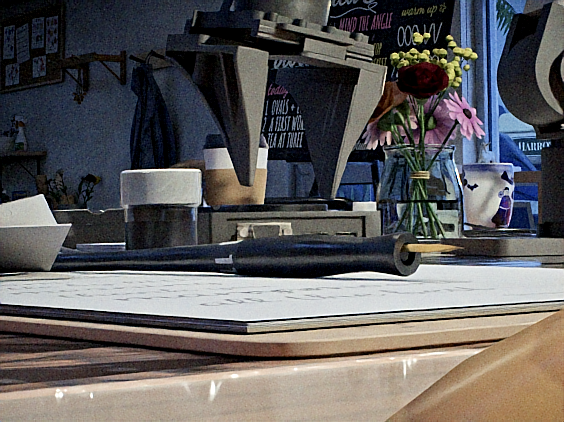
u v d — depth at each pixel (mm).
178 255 469
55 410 202
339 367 236
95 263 500
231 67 834
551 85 884
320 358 244
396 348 254
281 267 435
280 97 4121
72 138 7540
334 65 862
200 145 6655
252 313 271
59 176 7487
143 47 6975
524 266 694
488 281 397
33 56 7803
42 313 305
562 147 907
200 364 237
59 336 289
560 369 141
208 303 306
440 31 3591
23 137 7698
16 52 7954
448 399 140
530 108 914
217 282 409
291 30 825
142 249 487
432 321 280
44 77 7717
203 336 252
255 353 242
